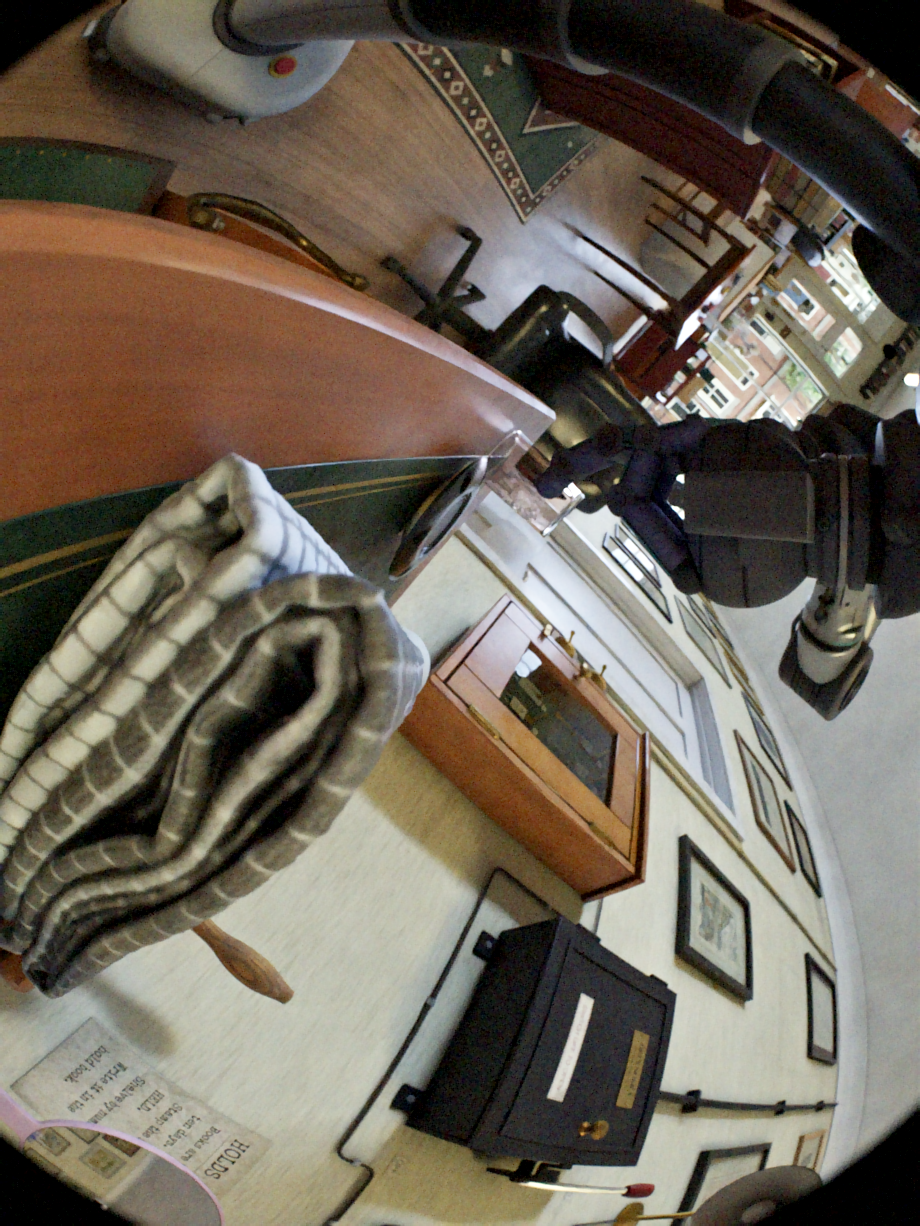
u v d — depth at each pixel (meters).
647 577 2.500
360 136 0.582
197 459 0.075
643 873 0.448
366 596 0.066
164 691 0.063
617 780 0.577
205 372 0.059
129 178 0.261
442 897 0.390
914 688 1.602
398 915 0.348
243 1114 0.125
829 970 0.801
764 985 0.551
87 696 0.067
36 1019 0.084
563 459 0.155
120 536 0.069
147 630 0.068
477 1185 0.120
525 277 1.718
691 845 0.732
